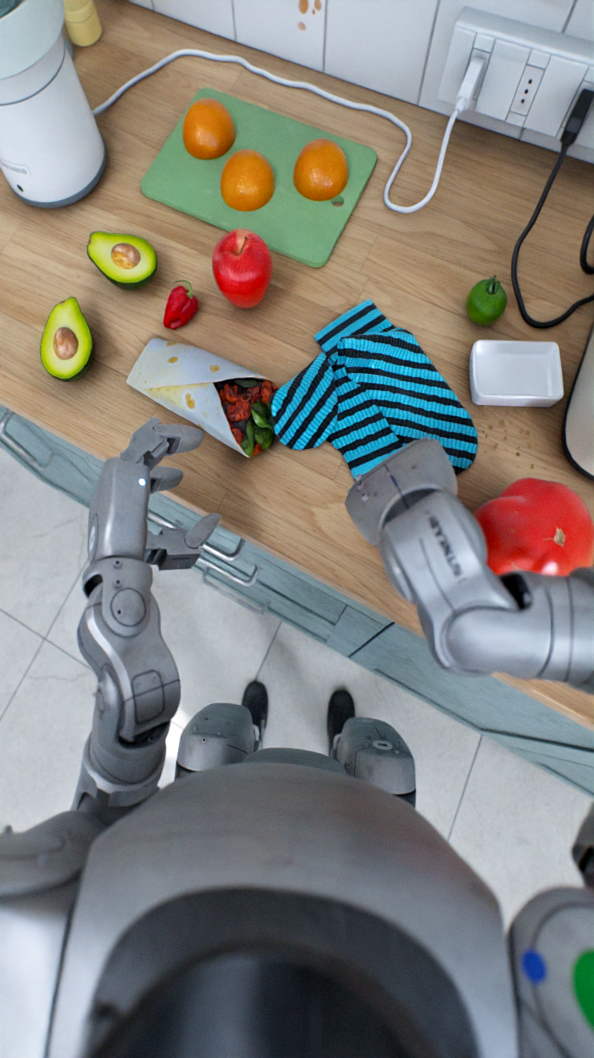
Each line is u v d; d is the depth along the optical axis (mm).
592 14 531
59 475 1126
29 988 195
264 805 249
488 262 606
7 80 523
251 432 525
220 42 734
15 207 669
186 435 453
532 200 627
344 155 629
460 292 596
